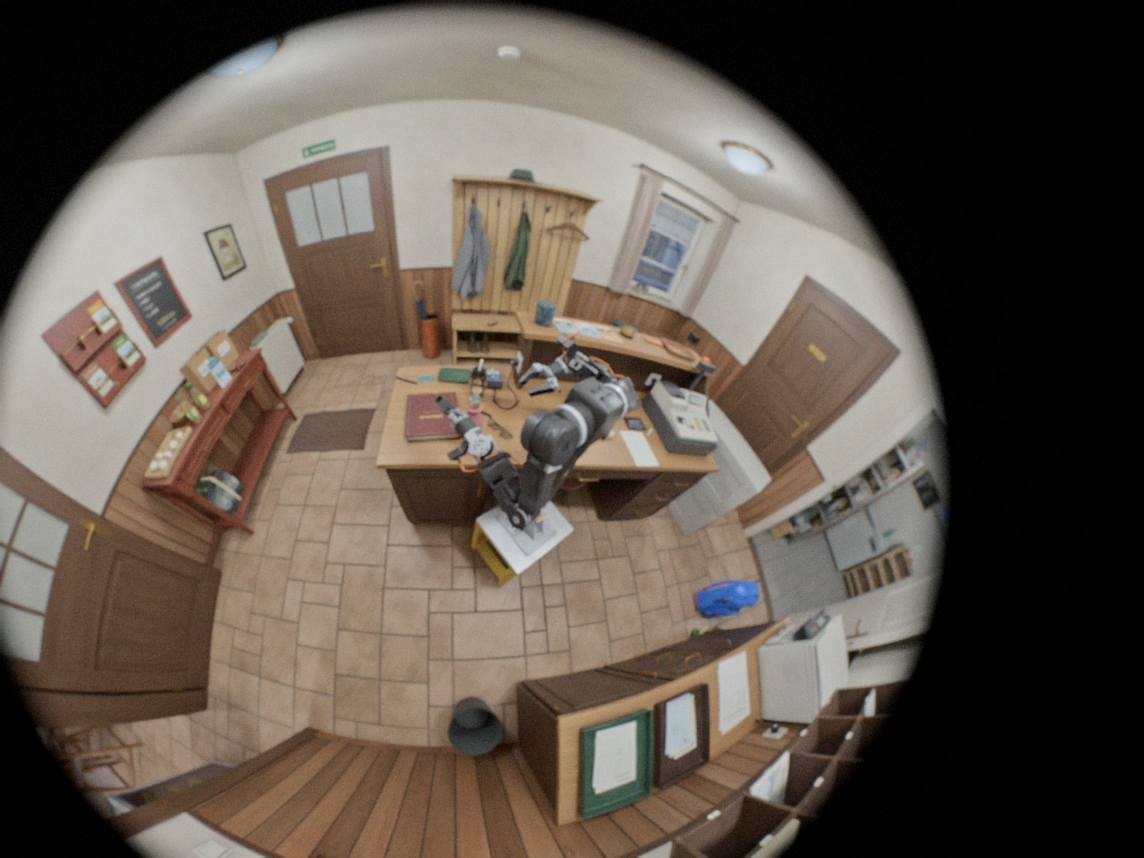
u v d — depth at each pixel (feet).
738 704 1.445
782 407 3.609
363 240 5.211
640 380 3.997
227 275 3.810
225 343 4.101
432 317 7.693
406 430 3.342
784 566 4.461
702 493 4.515
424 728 3.343
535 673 3.888
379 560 4.979
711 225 3.399
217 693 3.058
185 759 1.842
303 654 3.877
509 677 3.865
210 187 1.861
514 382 4.094
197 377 3.517
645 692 1.858
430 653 4.091
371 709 3.466
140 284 1.677
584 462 3.257
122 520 2.255
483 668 3.960
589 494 5.860
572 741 1.636
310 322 7.419
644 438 3.556
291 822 0.863
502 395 3.899
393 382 7.895
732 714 1.397
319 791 1.493
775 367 3.566
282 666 3.684
